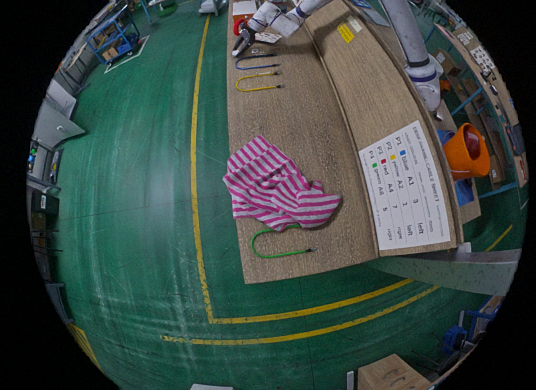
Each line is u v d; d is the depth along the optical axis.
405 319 1.322
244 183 0.764
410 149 0.571
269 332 1.322
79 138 1.723
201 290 1.392
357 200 0.762
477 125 1.671
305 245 0.721
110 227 1.478
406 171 0.592
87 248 1.407
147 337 1.240
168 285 1.387
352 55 0.742
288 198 0.734
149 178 1.598
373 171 0.720
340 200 0.762
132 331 1.238
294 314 1.362
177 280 1.402
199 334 1.294
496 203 1.590
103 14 1.707
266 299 1.390
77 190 1.554
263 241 0.722
